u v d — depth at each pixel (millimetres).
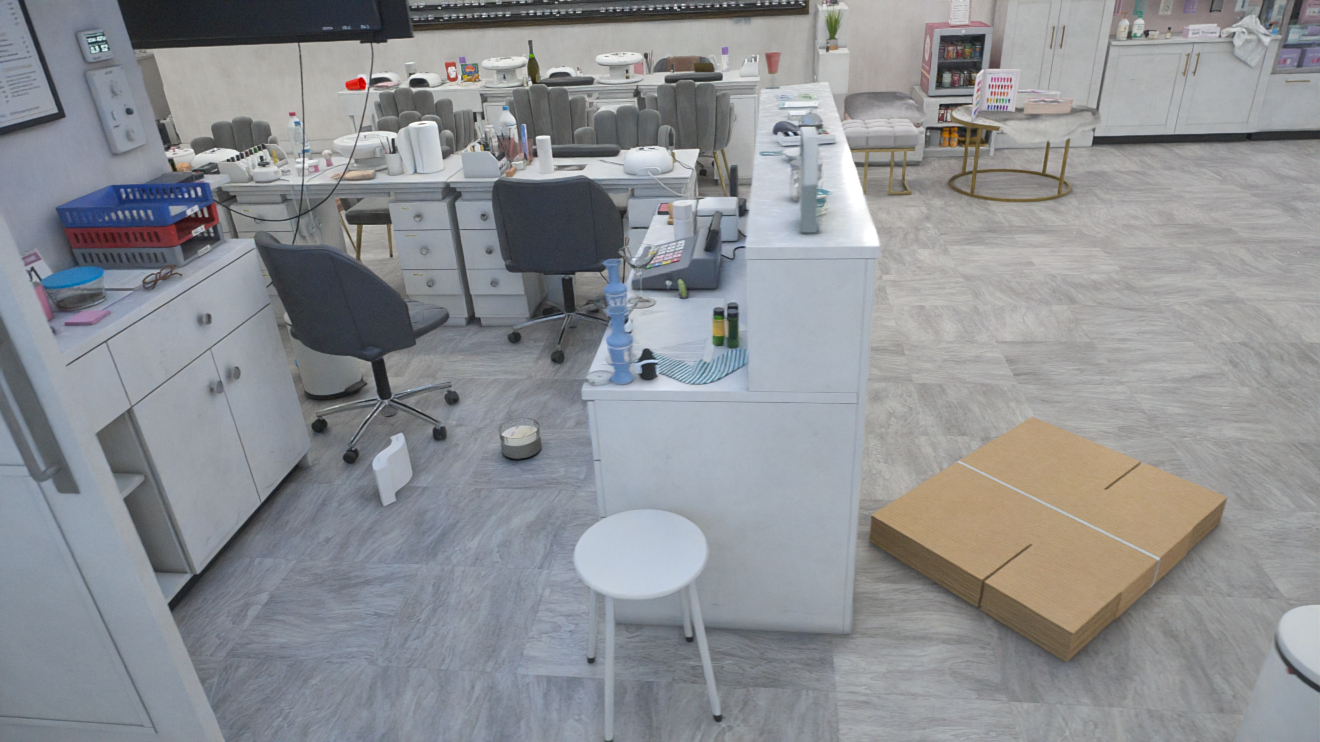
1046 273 4565
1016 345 3831
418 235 4084
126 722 1904
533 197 3534
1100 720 2050
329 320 2963
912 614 2391
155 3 3015
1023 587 2318
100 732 1932
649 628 2394
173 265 2516
